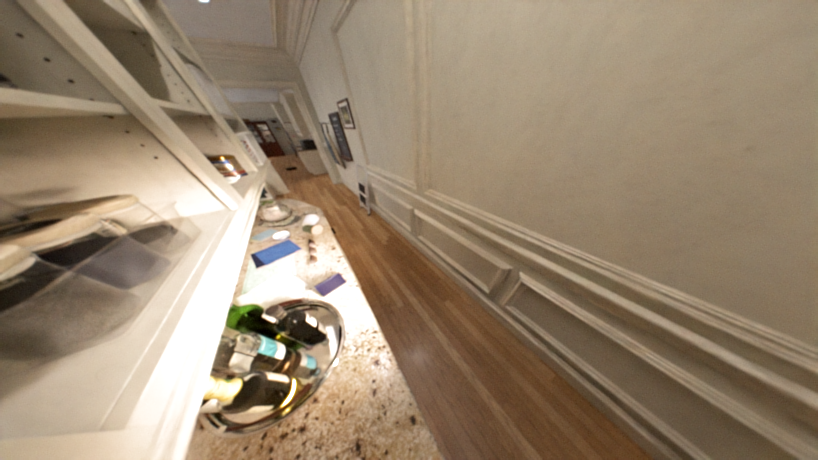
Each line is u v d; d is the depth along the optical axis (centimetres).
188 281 26.8
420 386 103.5
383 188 223.0
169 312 22.2
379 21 100.0
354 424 41.2
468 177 97.1
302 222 128.9
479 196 96.6
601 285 66.3
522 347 118.3
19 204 34.4
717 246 41.9
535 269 86.8
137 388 15.7
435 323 134.9
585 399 95.5
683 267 47.7
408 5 78.5
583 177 56.6
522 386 101.3
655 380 65.6
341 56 155.4
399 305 149.6
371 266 191.7
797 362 38.6
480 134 79.7
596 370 84.6
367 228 261.0
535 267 86.0
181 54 83.1
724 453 58.3
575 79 48.7
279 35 237.5
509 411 93.0
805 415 41.7
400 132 133.2
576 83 48.9
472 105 76.7
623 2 38.1
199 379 18.6
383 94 129.4
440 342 123.3
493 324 132.2
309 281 79.7
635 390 73.4
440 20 71.8
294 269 86.4
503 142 72.7
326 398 45.3
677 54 35.8
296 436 40.0
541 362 110.6
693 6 32.7
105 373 16.8
